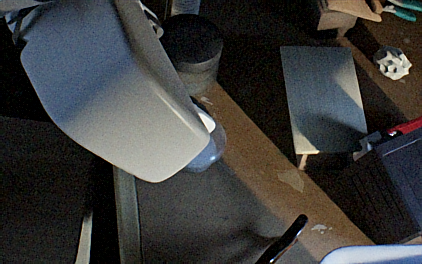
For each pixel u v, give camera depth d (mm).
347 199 1039
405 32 1206
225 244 980
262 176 1039
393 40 1194
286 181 1040
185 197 1006
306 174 1050
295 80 1064
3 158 1201
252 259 975
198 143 504
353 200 1040
